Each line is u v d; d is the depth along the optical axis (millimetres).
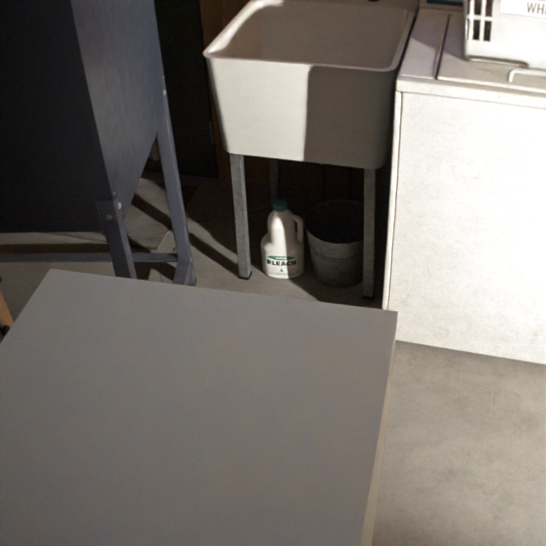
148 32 1811
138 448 920
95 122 1414
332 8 2230
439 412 2030
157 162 3034
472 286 1986
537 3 1544
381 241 2638
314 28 2292
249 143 2111
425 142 1732
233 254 2630
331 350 1033
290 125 2023
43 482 884
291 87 1931
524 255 1862
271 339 1057
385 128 1956
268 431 931
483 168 1729
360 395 967
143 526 831
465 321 2081
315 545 801
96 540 818
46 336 1087
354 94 1889
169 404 974
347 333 1057
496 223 1824
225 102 2030
